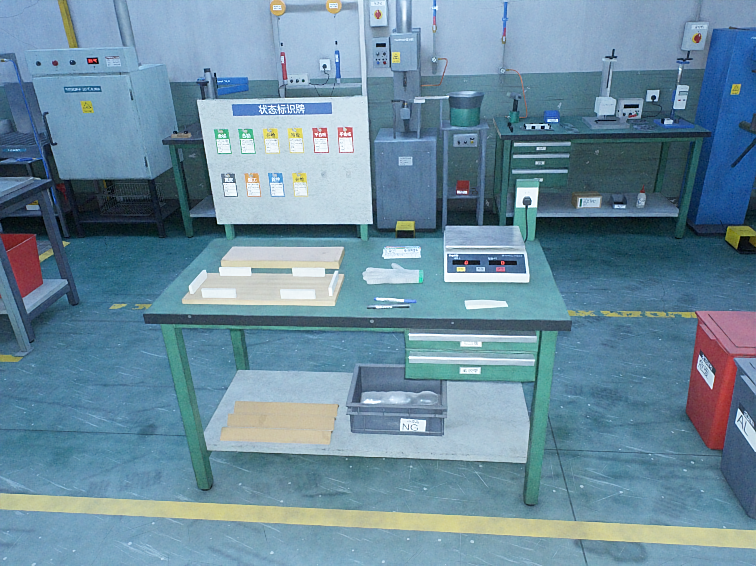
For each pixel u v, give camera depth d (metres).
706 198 4.681
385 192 4.780
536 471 2.156
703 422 2.511
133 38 4.750
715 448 2.473
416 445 2.275
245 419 2.416
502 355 1.936
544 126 4.411
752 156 4.506
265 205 2.454
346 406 2.275
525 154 4.399
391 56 4.327
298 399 2.567
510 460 2.211
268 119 2.293
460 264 2.093
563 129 4.433
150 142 4.743
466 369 1.985
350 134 2.267
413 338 1.913
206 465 2.321
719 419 2.397
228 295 2.004
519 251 2.120
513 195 5.108
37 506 2.322
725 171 4.574
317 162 2.351
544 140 4.367
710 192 4.657
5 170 5.282
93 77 4.393
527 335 1.875
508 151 4.421
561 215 4.655
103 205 5.418
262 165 2.379
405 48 4.293
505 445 2.259
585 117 4.678
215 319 1.949
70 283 3.840
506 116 4.880
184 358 2.108
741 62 4.227
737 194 4.644
